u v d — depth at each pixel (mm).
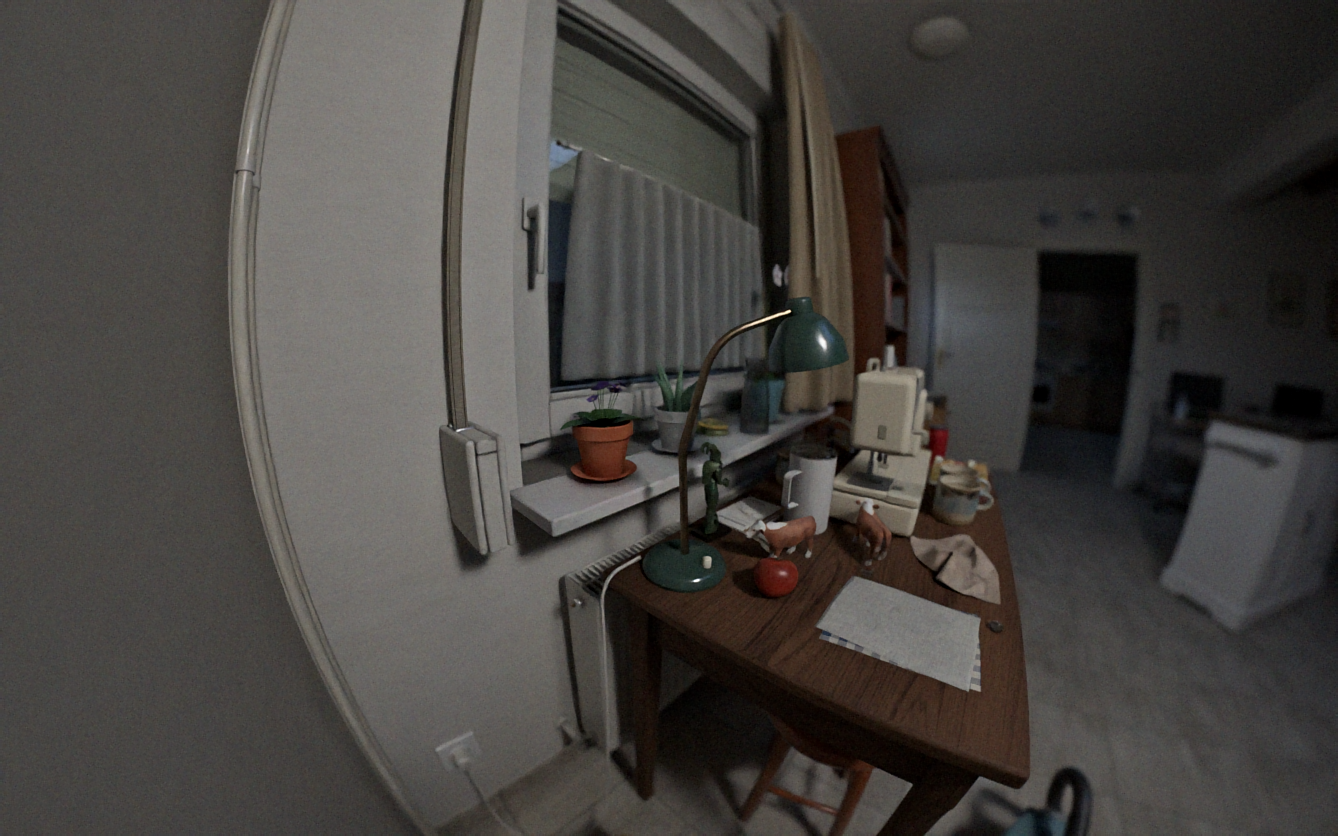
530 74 615
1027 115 1430
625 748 810
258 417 311
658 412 799
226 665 149
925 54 1200
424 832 400
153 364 139
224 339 286
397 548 478
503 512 466
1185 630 583
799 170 1036
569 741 764
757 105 1219
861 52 1388
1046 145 1633
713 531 654
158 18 72
